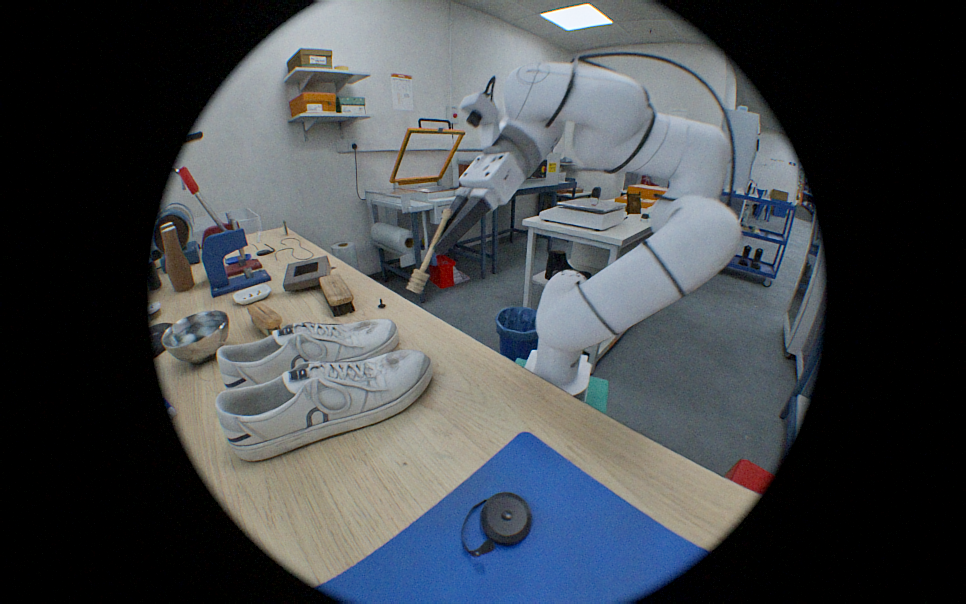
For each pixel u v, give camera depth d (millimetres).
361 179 2438
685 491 306
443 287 2695
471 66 2817
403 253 2265
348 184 2373
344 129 2199
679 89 3122
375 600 210
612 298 332
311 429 355
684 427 1306
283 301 729
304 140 2021
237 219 1803
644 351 1853
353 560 246
